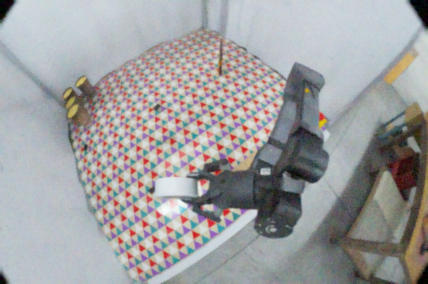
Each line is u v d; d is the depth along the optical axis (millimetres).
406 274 282
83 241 370
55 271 189
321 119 560
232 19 728
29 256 150
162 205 527
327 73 511
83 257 312
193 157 592
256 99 688
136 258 451
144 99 700
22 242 155
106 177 563
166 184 315
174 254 463
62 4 309
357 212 1117
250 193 240
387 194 910
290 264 1008
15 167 232
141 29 713
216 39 876
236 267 1028
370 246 591
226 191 286
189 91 709
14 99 292
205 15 846
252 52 801
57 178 416
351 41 338
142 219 507
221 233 491
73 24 426
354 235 849
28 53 330
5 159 202
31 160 319
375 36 250
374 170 1180
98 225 1135
